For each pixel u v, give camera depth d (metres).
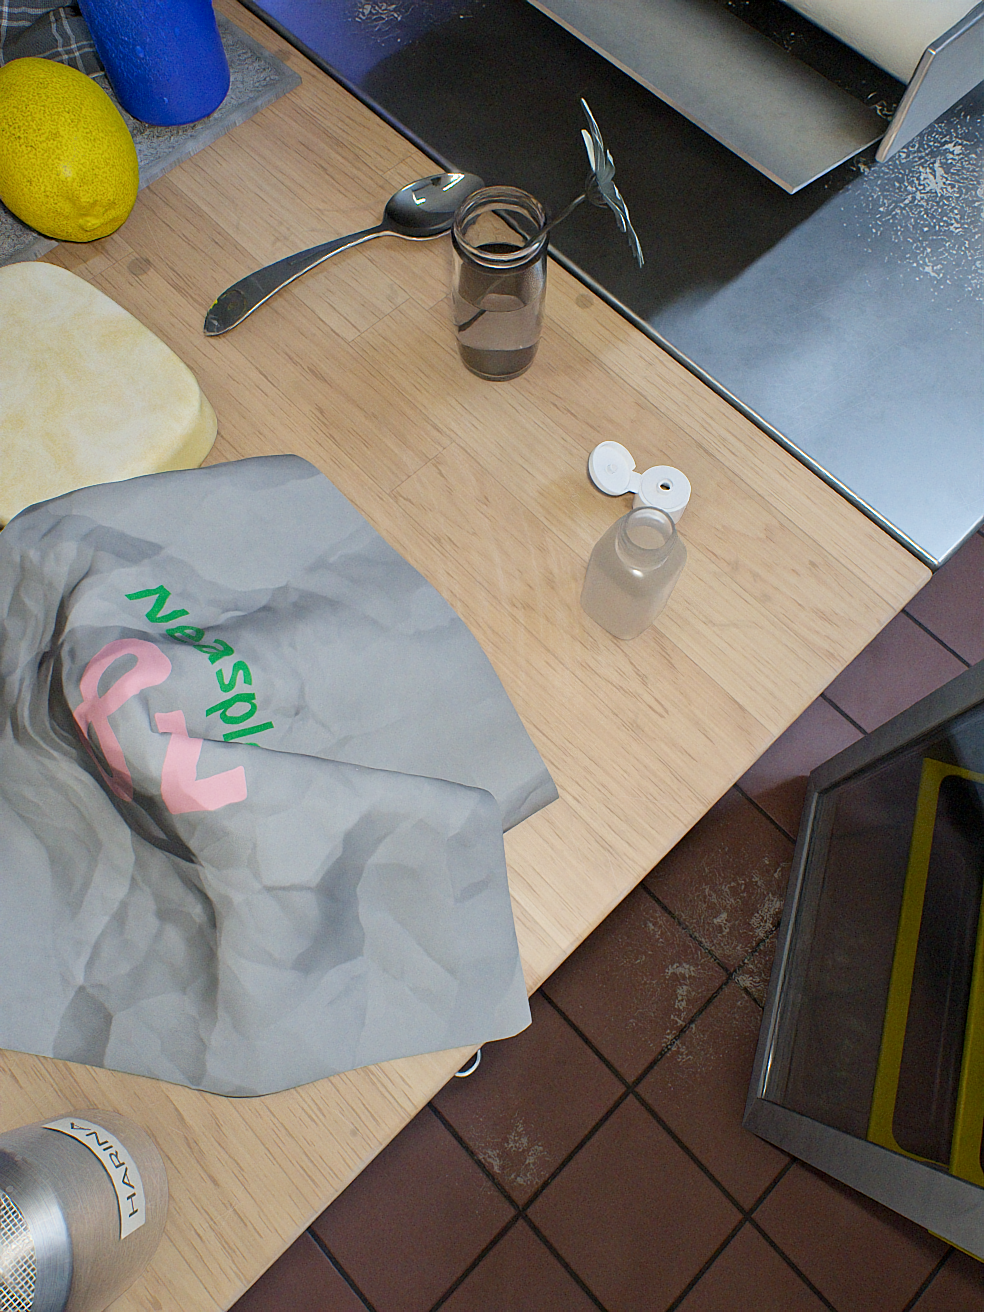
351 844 0.348
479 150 0.530
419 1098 0.359
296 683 0.372
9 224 0.500
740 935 1.247
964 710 0.877
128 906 0.370
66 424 0.425
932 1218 0.668
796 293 0.498
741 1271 1.112
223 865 0.333
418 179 0.521
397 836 0.360
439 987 0.369
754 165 0.389
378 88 0.545
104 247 0.501
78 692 0.327
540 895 0.386
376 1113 0.357
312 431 0.463
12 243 0.495
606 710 0.415
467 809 0.370
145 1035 0.359
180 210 0.510
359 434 0.463
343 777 0.346
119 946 0.370
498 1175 1.143
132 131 0.524
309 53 0.556
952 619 1.414
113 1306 0.334
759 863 1.281
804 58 0.560
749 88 0.412
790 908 1.215
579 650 0.425
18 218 0.501
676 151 0.532
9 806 0.386
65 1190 0.272
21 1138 0.288
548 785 0.388
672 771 0.406
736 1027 1.207
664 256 0.505
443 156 0.528
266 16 0.566
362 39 0.559
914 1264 1.118
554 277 0.499
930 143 0.537
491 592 0.434
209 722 0.353
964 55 0.392
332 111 0.538
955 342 0.489
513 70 0.552
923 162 0.533
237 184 0.518
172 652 0.337
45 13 0.534
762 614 0.433
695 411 0.471
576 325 0.488
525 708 0.415
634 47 0.413
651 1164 1.151
